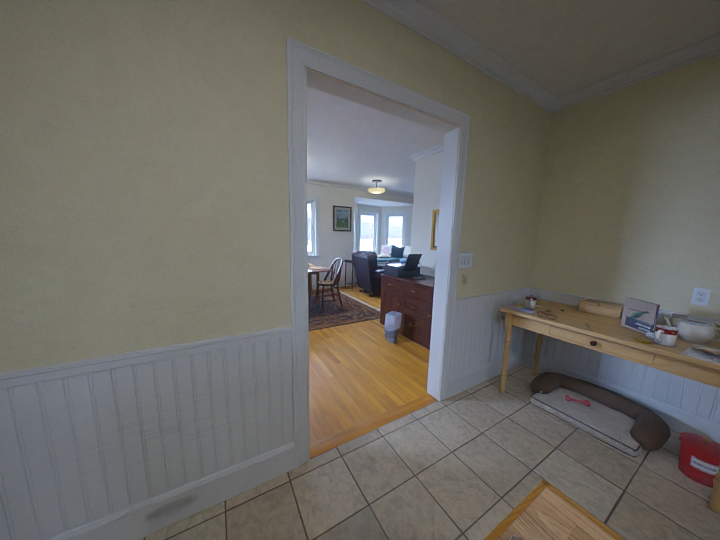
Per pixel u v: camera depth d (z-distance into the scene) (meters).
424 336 2.955
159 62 0.880
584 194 2.086
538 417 1.825
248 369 1.187
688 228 1.630
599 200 2.006
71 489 0.916
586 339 1.583
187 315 1.033
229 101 1.003
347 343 3.026
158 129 0.905
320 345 2.954
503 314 2.311
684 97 1.613
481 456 1.486
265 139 1.090
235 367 1.155
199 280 1.037
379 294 5.498
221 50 0.966
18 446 0.830
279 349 1.255
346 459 1.447
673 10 1.312
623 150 1.871
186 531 1.074
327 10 1.145
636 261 1.845
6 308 0.779
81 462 0.921
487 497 1.249
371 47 1.281
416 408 1.891
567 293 2.223
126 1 0.818
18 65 0.725
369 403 1.940
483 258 2.034
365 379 2.268
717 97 1.506
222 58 0.971
